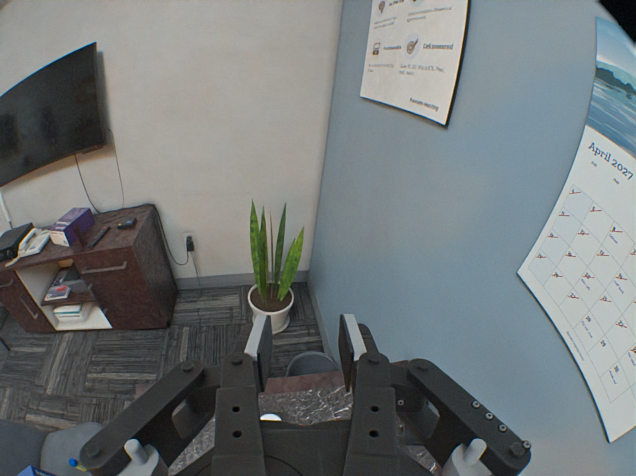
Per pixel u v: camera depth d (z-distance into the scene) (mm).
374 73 598
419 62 396
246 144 1159
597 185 141
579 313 199
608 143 100
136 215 1172
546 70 139
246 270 1769
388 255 744
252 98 988
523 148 249
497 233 346
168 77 816
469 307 433
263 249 1192
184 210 1362
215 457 52
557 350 237
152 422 68
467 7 188
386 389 74
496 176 321
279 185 1360
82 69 569
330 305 1390
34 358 1209
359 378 87
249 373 91
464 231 427
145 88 821
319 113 1088
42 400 1038
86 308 1405
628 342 116
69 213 1041
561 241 220
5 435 399
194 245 1542
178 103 927
